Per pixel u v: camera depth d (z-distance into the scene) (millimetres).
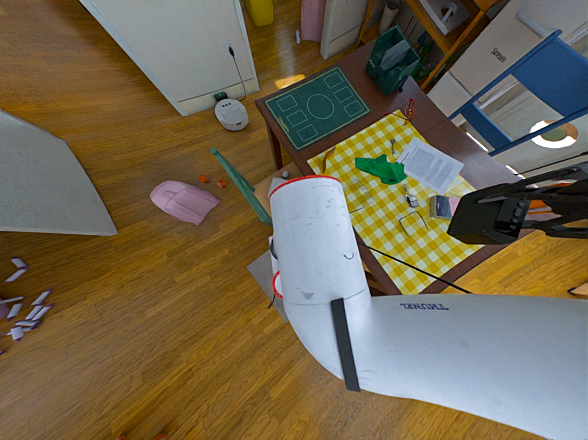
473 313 136
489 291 1361
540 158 1522
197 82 1370
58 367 1058
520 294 1376
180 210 1034
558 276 1434
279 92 738
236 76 1469
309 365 1123
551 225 324
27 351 1070
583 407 111
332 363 134
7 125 1154
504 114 1526
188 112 1488
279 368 1105
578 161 1439
